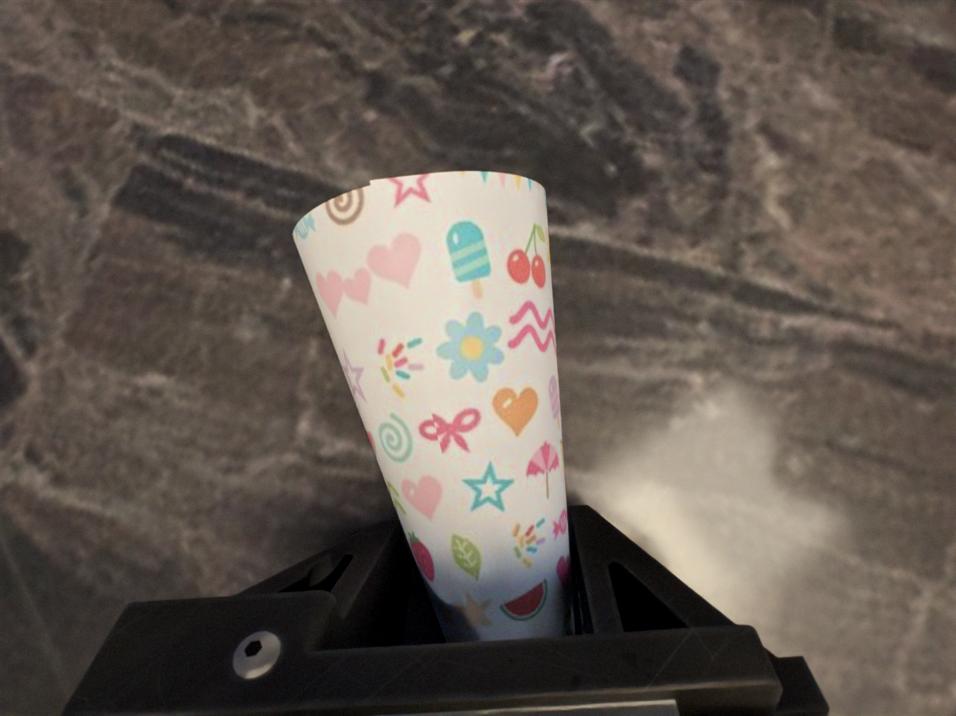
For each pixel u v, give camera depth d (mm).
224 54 163
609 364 138
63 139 162
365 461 138
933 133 142
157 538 139
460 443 97
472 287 95
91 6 170
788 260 139
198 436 143
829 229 140
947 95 144
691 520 130
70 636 136
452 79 155
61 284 154
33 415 147
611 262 143
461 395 96
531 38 156
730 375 135
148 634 74
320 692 65
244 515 138
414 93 156
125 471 143
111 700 67
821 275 138
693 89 149
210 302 149
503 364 98
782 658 85
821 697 80
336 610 78
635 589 104
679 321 139
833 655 123
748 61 150
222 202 154
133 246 154
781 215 141
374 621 96
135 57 165
